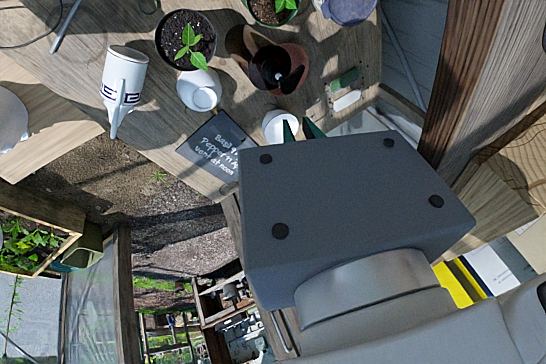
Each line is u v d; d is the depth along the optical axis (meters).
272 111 0.506
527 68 0.064
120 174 1.317
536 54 0.059
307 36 0.422
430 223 0.072
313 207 0.081
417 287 0.060
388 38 0.684
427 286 0.061
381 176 0.090
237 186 0.715
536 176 0.094
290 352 0.839
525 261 0.135
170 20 0.259
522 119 0.114
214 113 0.436
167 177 1.503
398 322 0.052
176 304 3.812
